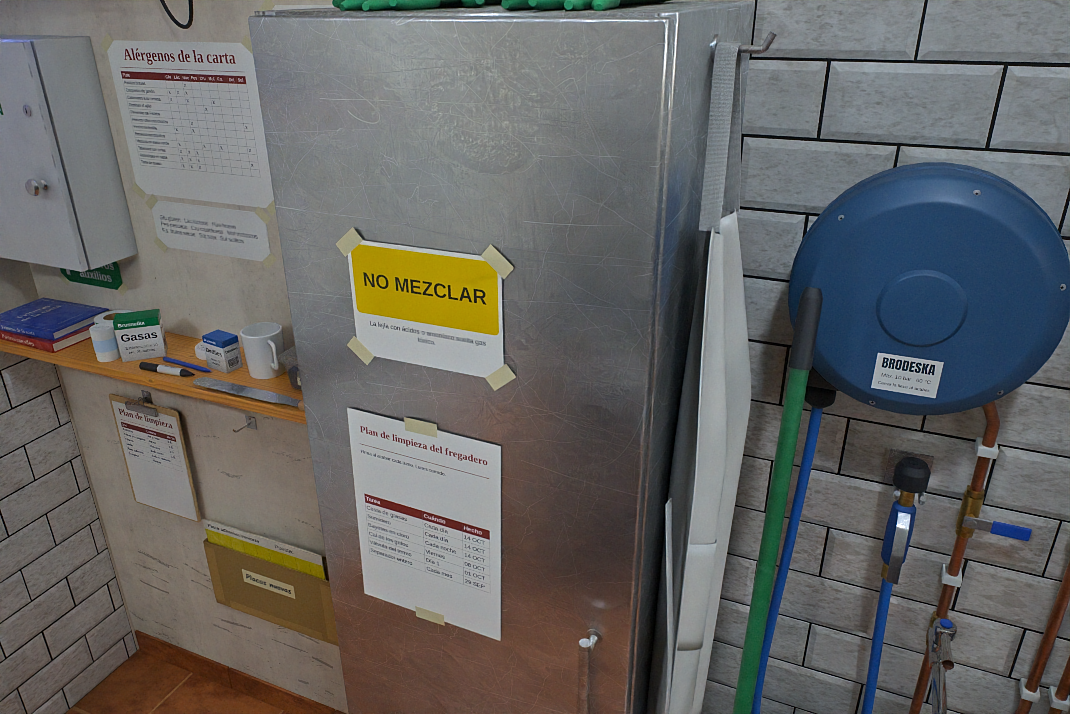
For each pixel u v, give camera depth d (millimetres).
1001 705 1299
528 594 981
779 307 1191
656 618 1032
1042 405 1094
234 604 2052
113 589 2283
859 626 1350
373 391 954
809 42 1037
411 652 1120
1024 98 966
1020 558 1190
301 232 903
